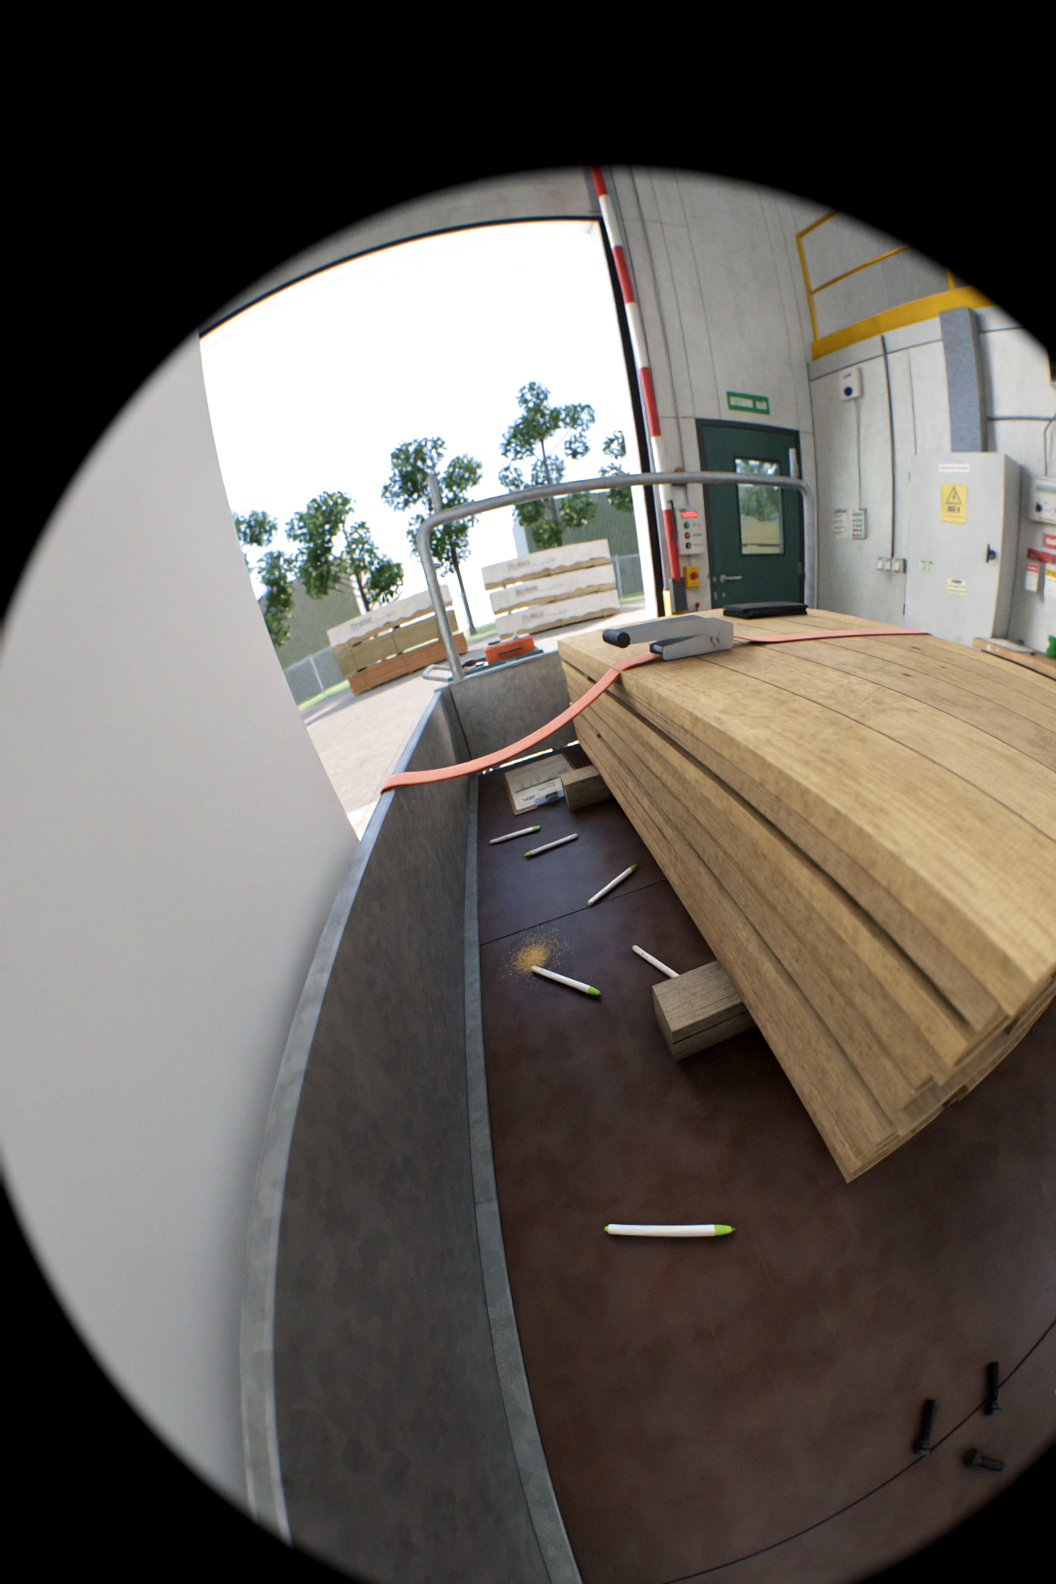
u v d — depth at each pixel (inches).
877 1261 11.37
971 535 46.57
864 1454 6.25
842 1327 10.05
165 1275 3.99
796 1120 16.45
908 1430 6.28
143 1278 3.39
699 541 85.96
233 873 10.63
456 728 48.04
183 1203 5.44
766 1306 11.41
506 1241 14.66
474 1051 21.87
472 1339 10.52
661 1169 16.14
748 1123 16.86
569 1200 15.72
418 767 27.82
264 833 12.66
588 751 41.36
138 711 6.55
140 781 6.77
